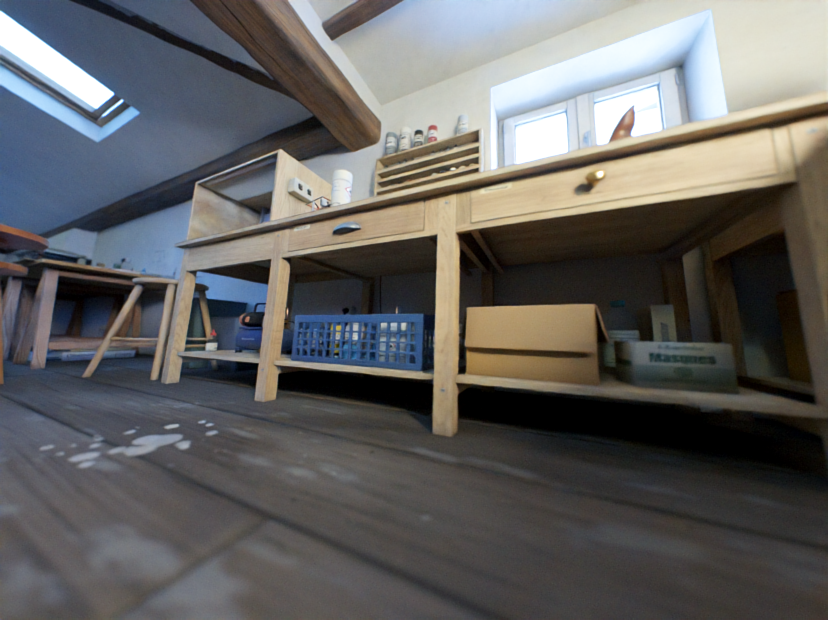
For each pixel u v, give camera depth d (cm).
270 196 138.7
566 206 57.9
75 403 80.9
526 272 118.0
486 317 67.0
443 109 149.7
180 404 82.4
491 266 117.4
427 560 27.3
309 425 66.4
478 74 143.7
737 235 76.0
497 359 65.1
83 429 60.7
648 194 52.1
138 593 23.2
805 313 43.5
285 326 118.5
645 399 49.1
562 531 31.8
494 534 31.1
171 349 115.8
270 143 178.0
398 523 32.6
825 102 42.1
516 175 62.8
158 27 123.5
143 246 284.6
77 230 334.0
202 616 21.4
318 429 63.8
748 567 27.4
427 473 44.5
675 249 77.8
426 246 85.6
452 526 32.3
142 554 27.2
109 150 211.9
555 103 148.0
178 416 71.1
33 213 327.4
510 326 63.7
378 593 23.7
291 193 106.8
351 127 153.6
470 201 67.9
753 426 74.0
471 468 47.2
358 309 153.3
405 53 138.4
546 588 24.5
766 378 73.8
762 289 86.7
